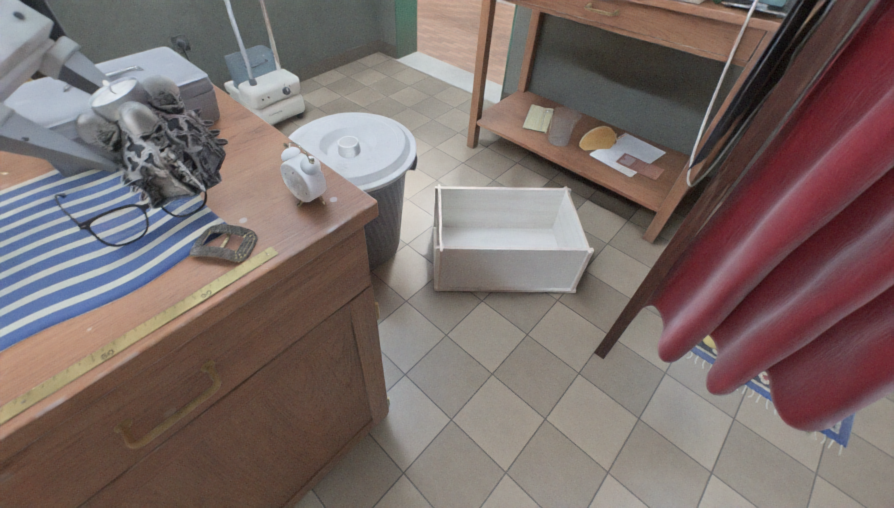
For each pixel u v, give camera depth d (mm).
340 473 1098
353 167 1229
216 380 488
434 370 1302
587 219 1784
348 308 682
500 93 2581
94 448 445
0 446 346
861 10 563
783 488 1075
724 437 1161
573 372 1295
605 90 1982
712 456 1127
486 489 1071
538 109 2098
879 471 1101
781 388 990
